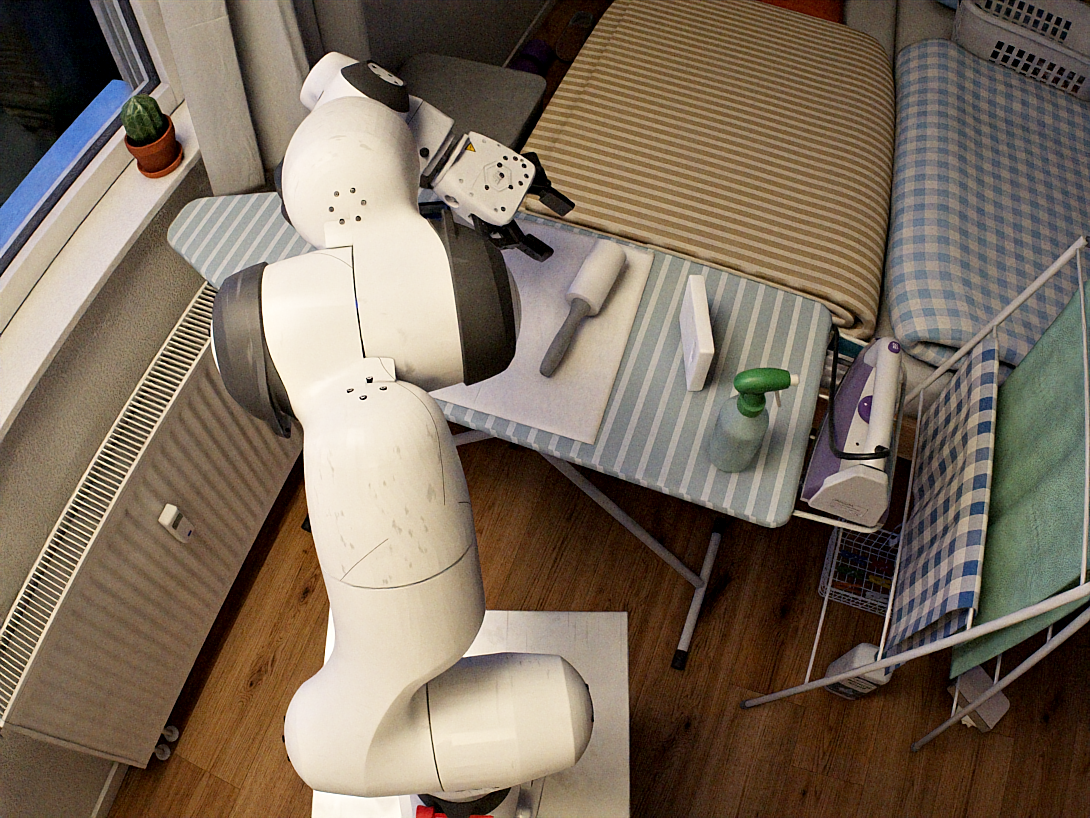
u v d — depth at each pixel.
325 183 0.522
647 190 1.633
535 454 2.038
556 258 1.213
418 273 0.518
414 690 0.547
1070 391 1.033
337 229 0.534
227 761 1.665
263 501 1.779
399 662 0.527
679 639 1.804
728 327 1.152
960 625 1.074
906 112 1.806
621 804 0.899
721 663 1.774
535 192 1.017
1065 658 1.728
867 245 1.579
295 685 1.757
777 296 1.180
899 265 1.563
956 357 1.357
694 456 1.054
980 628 0.964
